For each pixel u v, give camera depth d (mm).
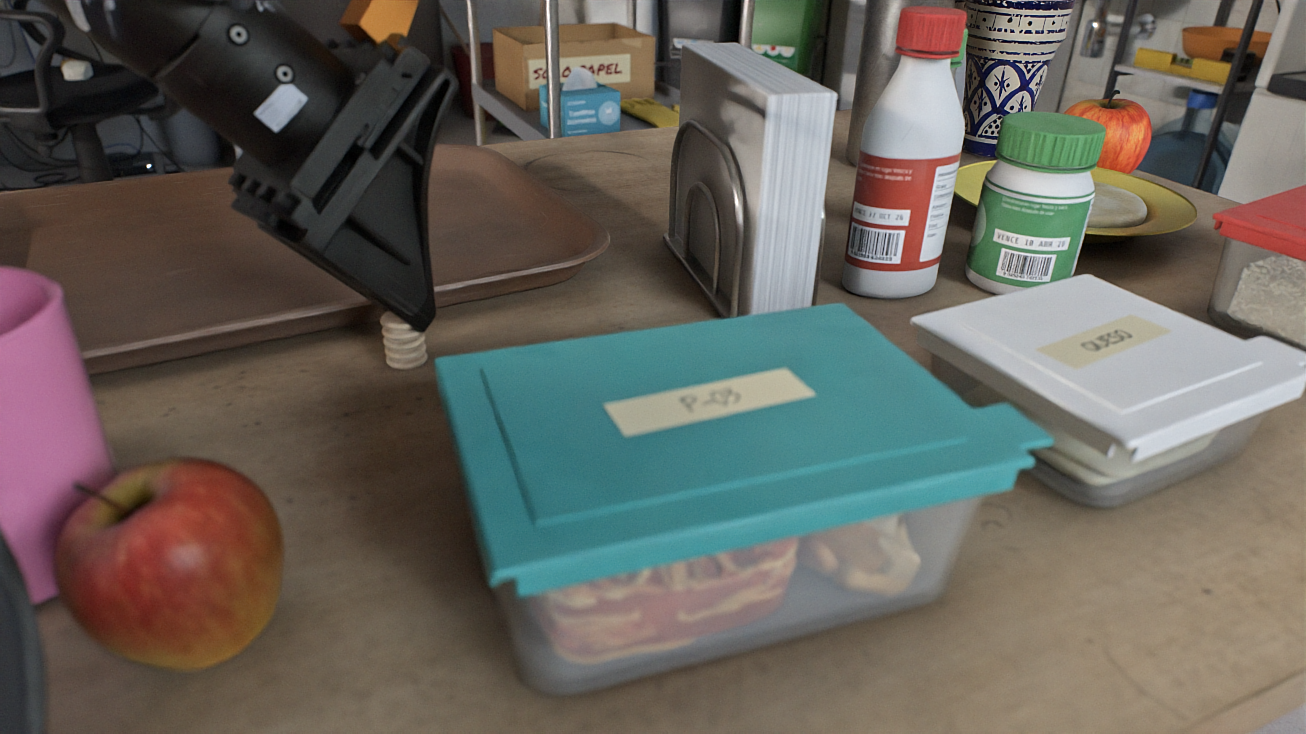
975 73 781
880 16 704
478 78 2073
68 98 2195
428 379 438
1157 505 362
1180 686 280
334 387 429
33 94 2202
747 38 1717
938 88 477
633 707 269
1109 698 276
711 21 3341
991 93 777
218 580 254
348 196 371
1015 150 502
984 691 277
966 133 811
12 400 270
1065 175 498
